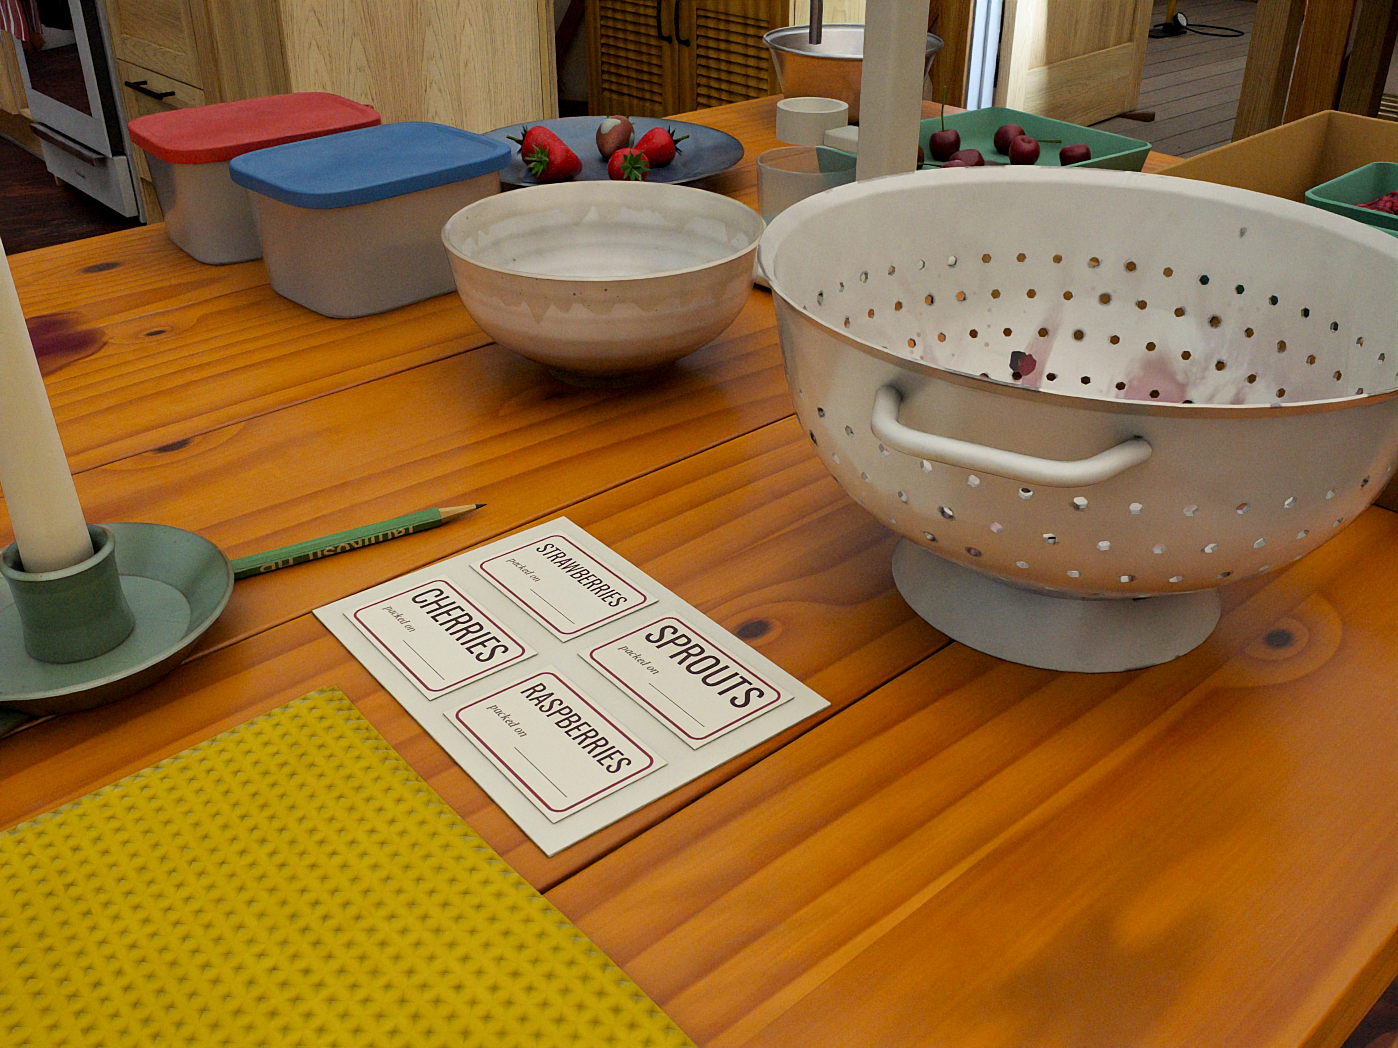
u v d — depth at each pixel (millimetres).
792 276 451
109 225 3284
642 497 521
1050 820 362
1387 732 395
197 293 722
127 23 2881
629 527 501
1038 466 309
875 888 340
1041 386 515
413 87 2524
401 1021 299
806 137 712
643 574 470
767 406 596
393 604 451
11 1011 300
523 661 424
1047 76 3899
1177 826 360
